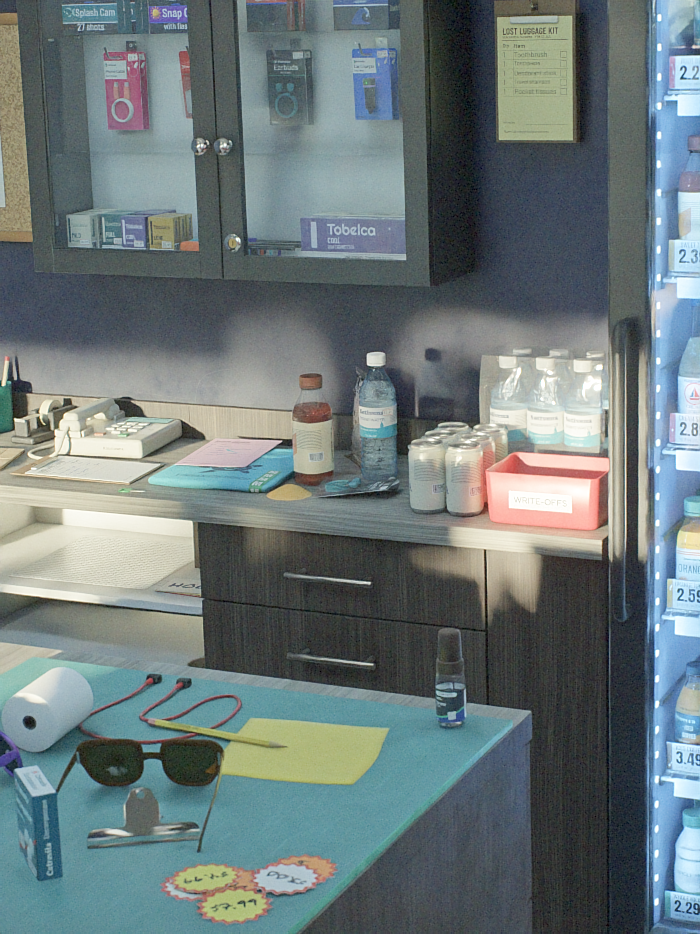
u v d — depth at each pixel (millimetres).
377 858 1797
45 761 2021
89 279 4224
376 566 3579
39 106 3931
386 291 3945
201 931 1654
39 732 2037
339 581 3567
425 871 1900
